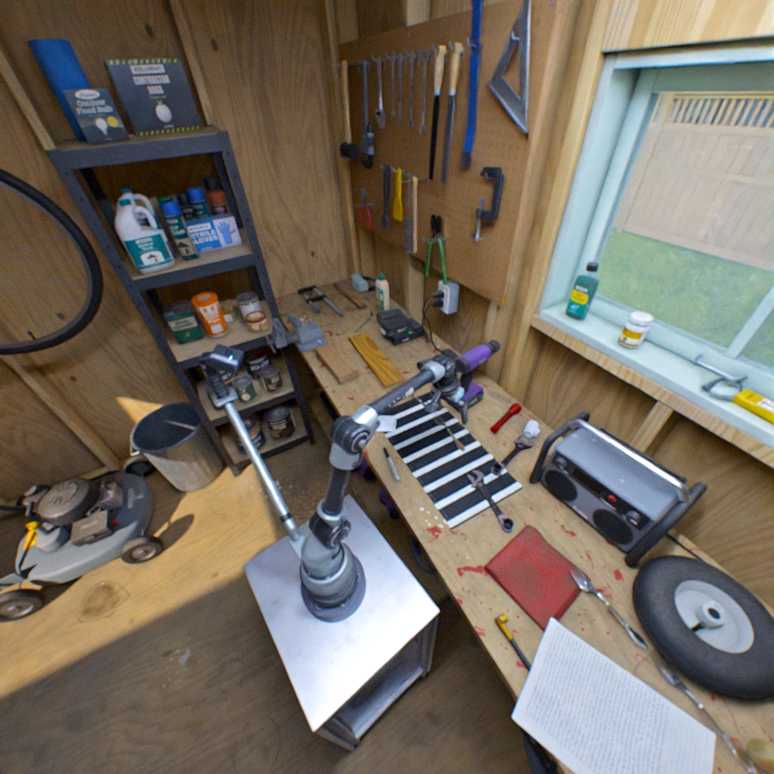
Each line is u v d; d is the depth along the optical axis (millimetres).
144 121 1294
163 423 2120
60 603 1700
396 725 1317
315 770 1242
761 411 702
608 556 880
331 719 815
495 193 989
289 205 1911
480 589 839
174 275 1413
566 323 1007
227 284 1992
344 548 878
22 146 1353
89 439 2036
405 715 1336
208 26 1402
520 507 991
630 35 655
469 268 1252
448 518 976
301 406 2124
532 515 971
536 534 912
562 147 838
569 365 1153
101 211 1566
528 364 1263
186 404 2099
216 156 1572
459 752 1256
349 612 911
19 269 1547
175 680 1453
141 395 2123
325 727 847
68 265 1618
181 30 1316
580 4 781
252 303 1797
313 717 786
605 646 744
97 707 1402
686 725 649
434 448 1162
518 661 733
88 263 1307
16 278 1560
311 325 1657
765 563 844
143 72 1230
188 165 1616
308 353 1613
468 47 941
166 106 1307
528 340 1175
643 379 860
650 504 783
